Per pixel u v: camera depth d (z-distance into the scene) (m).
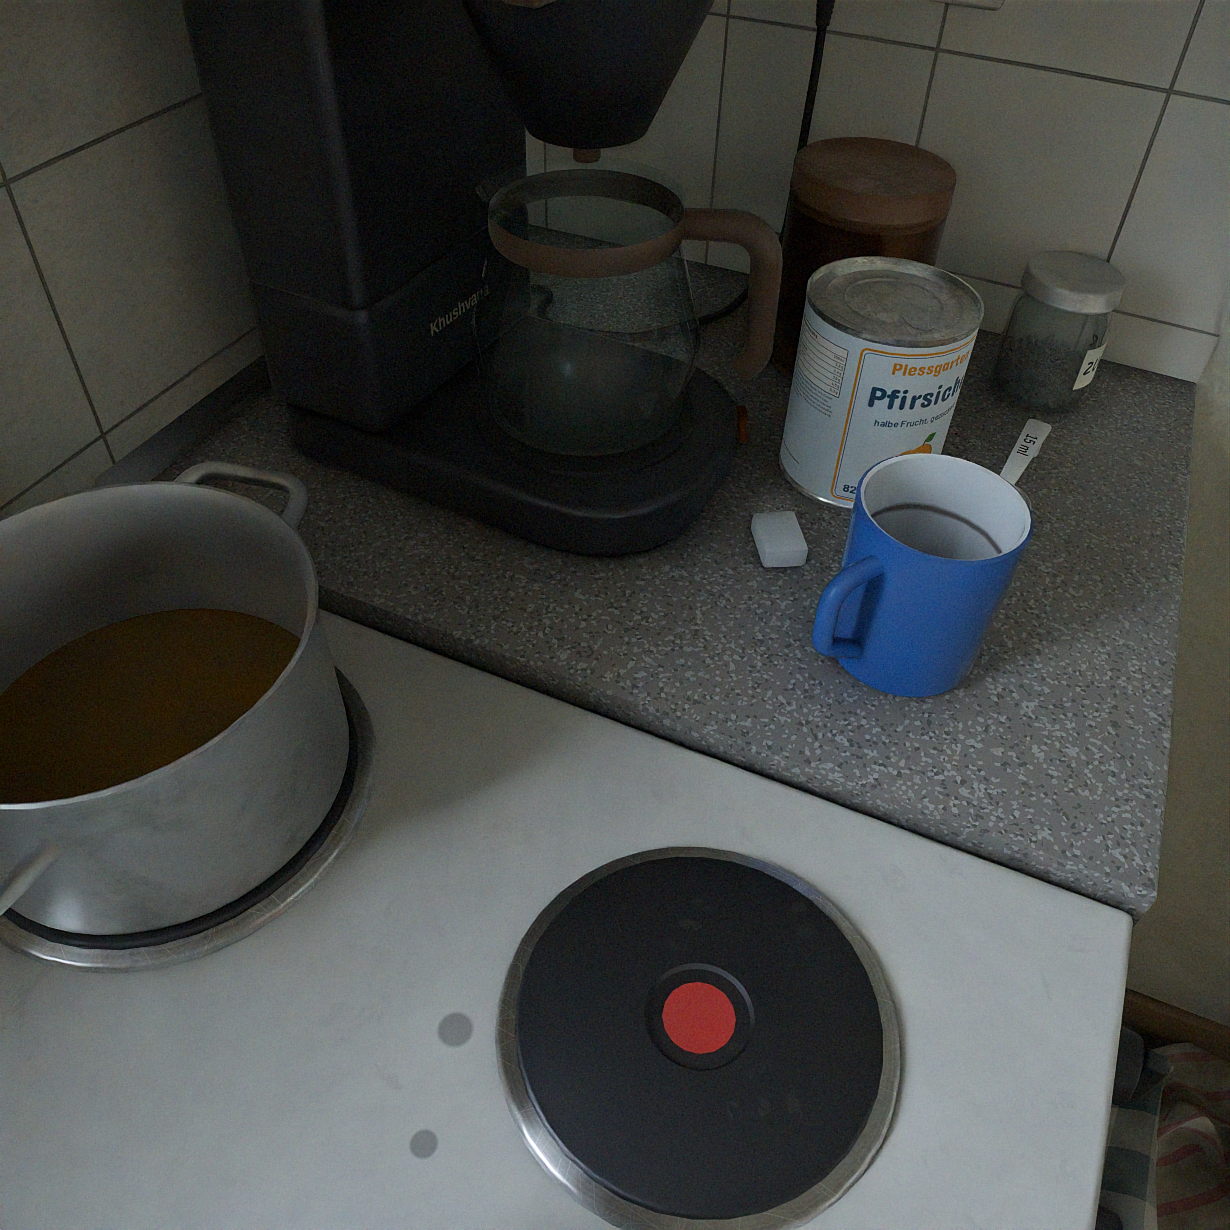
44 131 0.483
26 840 0.351
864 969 0.405
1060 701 0.505
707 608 0.546
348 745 0.470
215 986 0.401
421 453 0.574
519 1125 0.364
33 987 0.398
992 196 0.702
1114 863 0.439
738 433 0.630
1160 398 0.708
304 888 0.430
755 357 0.566
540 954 0.406
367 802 0.464
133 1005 0.394
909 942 0.422
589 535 0.552
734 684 0.508
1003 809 0.458
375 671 0.522
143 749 0.447
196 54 0.461
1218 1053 1.210
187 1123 0.363
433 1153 0.359
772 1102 0.367
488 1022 0.394
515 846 0.451
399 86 0.484
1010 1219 0.346
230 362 0.658
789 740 0.484
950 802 0.460
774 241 0.520
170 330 0.602
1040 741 0.487
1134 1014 1.231
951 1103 0.375
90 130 0.506
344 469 0.613
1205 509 0.791
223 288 0.631
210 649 0.491
